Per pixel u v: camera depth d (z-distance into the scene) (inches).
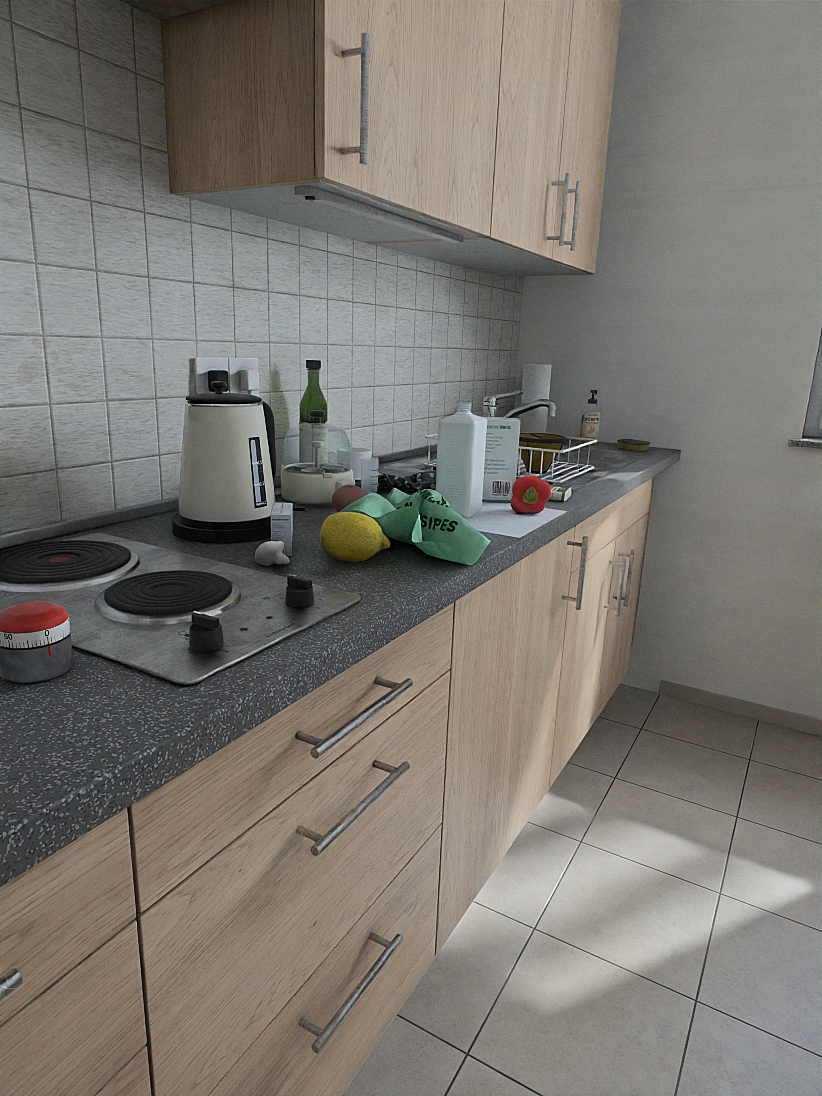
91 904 22.61
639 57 87.43
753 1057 50.28
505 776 57.42
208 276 51.38
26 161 39.05
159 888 25.16
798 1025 52.83
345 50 40.74
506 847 60.94
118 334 45.79
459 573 39.61
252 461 43.77
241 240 53.54
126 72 43.27
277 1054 33.97
